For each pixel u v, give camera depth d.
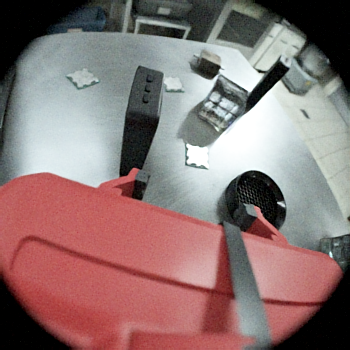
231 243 0.078
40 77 0.240
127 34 0.354
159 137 0.265
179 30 1.798
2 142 0.187
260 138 0.346
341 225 0.335
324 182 0.370
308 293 0.069
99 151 0.225
